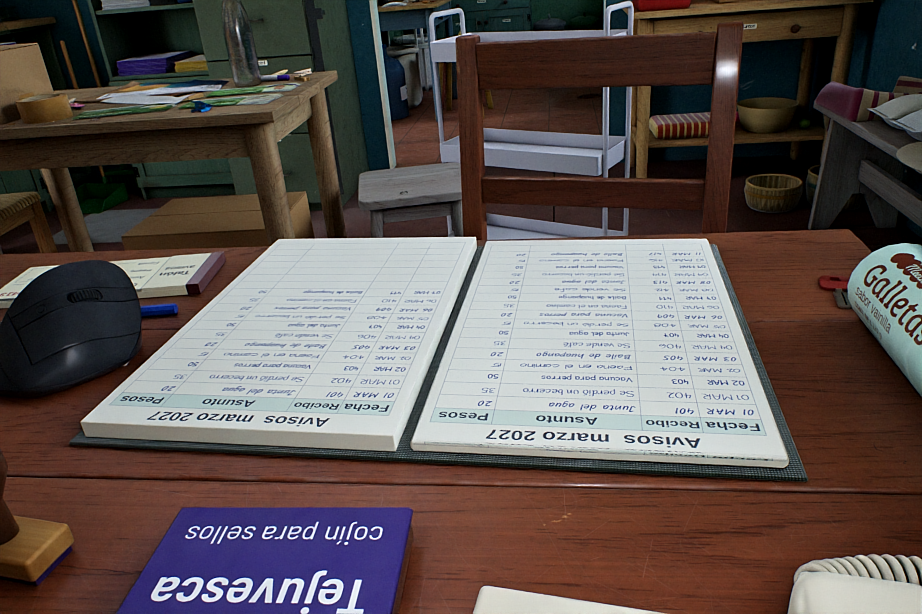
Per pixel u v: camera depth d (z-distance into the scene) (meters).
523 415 0.388
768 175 2.853
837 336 0.457
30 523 0.333
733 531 0.315
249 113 1.486
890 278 0.419
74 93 1.983
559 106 4.904
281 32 2.841
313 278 0.575
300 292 0.552
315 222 3.071
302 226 1.964
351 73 3.411
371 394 0.413
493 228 2.789
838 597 0.203
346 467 0.377
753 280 0.540
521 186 1.130
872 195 2.473
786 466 0.346
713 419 0.372
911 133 1.923
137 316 0.512
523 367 0.433
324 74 1.929
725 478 0.346
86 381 0.476
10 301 0.602
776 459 0.342
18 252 3.023
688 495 0.338
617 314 0.485
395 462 0.377
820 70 3.235
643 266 0.553
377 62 3.472
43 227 2.176
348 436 0.381
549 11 6.173
